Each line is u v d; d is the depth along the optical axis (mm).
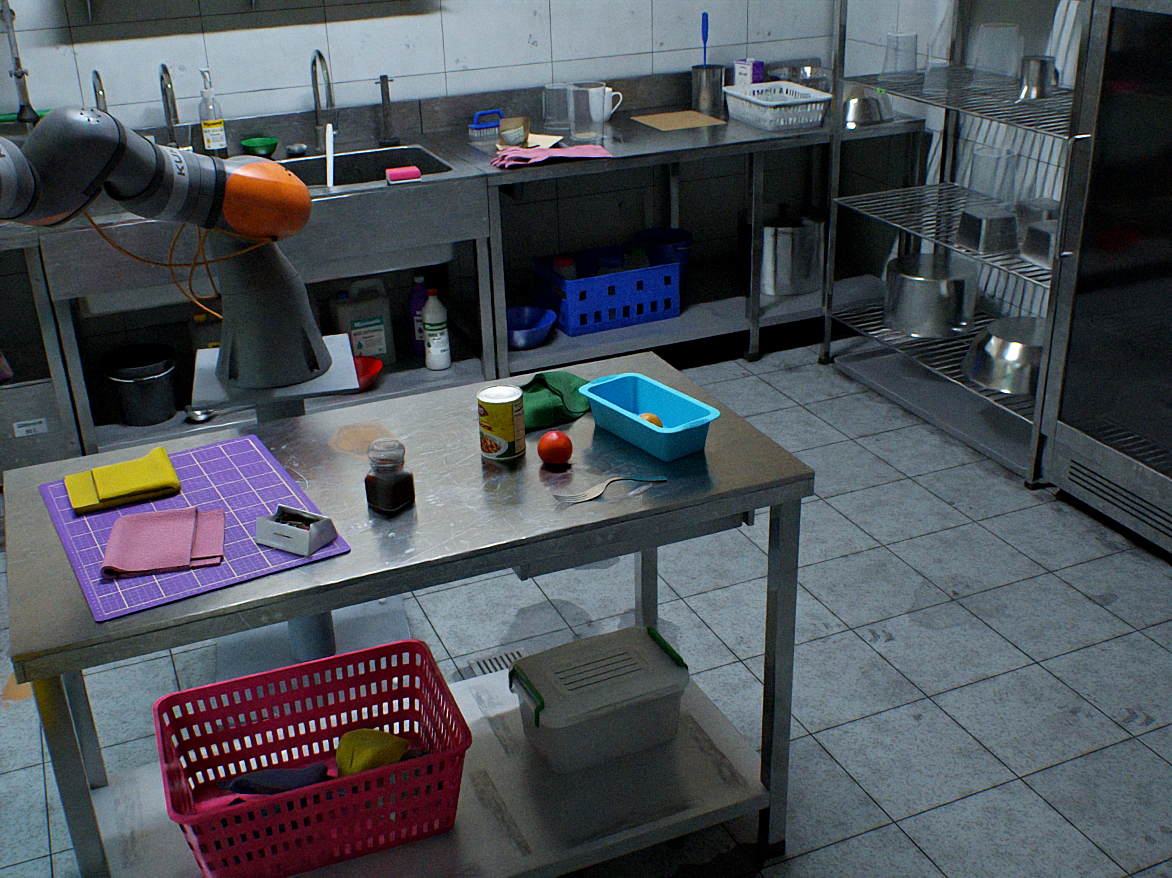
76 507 1988
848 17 4943
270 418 2735
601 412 2216
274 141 4306
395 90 4474
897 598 3207
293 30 4266
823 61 5095
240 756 2390
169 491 2044
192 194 2393
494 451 2137
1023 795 2540
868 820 2490
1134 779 2571
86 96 4093
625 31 4724
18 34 3950
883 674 2920
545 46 4626
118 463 2143
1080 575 3278
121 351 4037
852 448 3992
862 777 2605
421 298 4376
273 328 2614
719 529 2179
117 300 3768
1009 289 4398
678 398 2197
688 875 2372
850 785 2584
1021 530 3497
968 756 2653
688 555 3429
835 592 3241
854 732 2736
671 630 3108
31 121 3771
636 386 2285
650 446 2129
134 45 4092
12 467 3846
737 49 4928
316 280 3996
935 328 4261
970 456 3917
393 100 4485
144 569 1823
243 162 2481
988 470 3828
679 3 4765
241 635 3118
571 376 2359
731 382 4499
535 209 4850
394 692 2469
